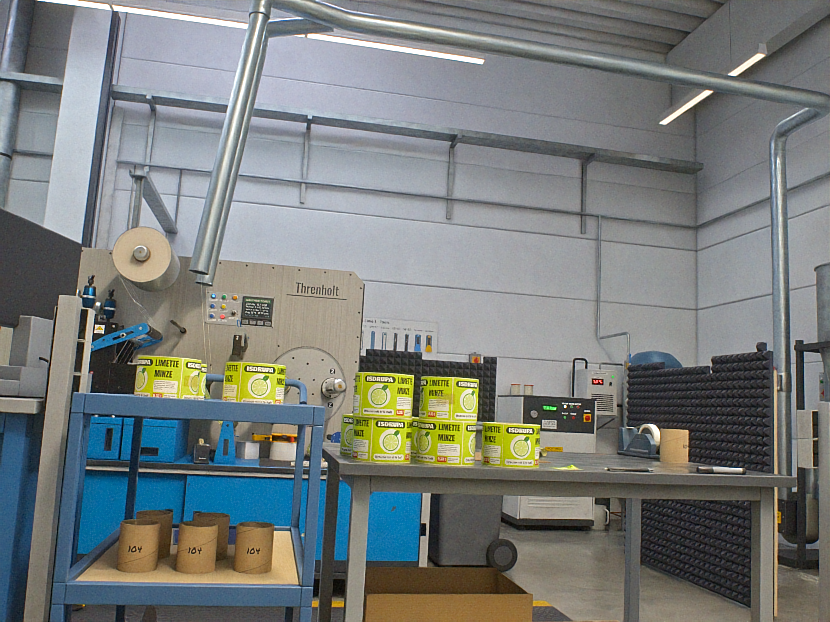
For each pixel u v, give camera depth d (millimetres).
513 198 6911
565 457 2191
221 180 3683
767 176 6254
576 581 4132
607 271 7022
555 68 7186
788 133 5236
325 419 4125
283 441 3932
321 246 6462
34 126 6070
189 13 5369
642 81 7381
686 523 4216
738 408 3842
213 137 6381
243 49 3808
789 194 5957
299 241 6426
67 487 1392
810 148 5744
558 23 7017
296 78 6610
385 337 6448
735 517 3786
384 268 6558
